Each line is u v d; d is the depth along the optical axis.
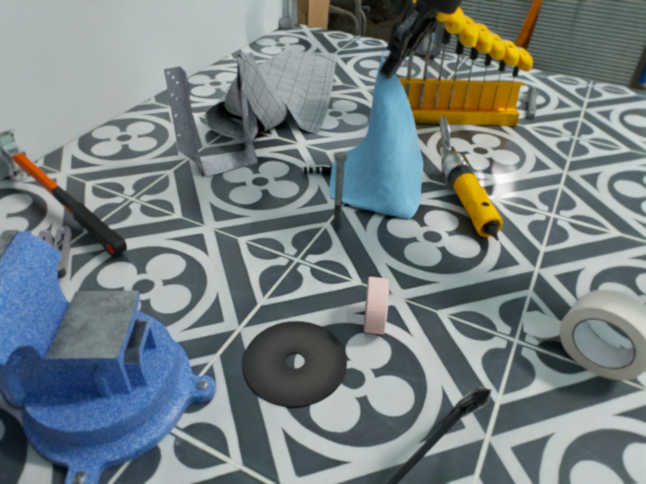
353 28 1.928
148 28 1.097
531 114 1.120
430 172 0.954
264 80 0.946
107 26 1.003
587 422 0.571
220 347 0.638
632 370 0.581
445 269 0.755
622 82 1.893
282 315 0.680
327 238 0.803
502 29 1.969
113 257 0.759
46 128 0.953
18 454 0.529
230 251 0.775
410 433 0.556
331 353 0.632
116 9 1.009
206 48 1.283
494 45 0.964
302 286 0.722
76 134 1.017
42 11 0.877
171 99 0.865
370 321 0.620
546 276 0.748
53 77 0.934
